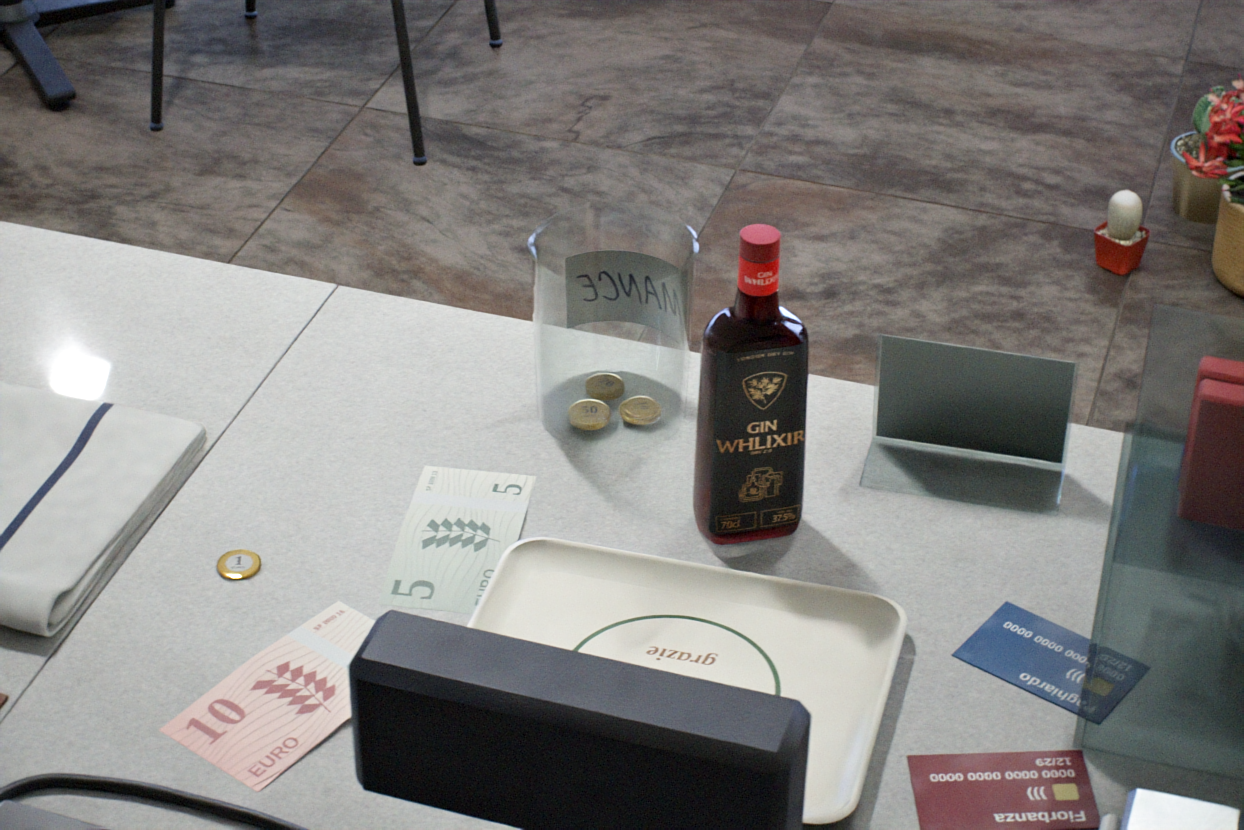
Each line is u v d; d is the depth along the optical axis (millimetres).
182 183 3626
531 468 1356
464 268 3432
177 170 3659
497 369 1436
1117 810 1132
